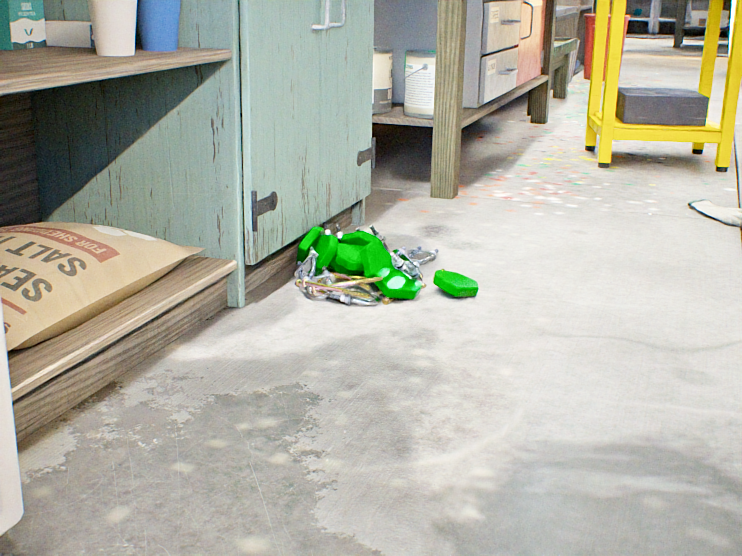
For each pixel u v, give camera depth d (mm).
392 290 1901
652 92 3401
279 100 1877
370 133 2415
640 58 8023
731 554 1100
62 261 1485
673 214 2698
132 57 1515
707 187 3060
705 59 3526
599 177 3179
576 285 2056
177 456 1297
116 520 1144
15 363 1339
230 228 1825
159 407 1441
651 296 1995
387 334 1753
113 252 1572
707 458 1322
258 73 1775
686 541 1124
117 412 1422
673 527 1152
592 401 1493
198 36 1733
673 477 1268
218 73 1741
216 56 1666
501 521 1157
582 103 5049
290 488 1223
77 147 1888
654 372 1609
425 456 1311
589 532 1138
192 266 1795
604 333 1781
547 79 4222
